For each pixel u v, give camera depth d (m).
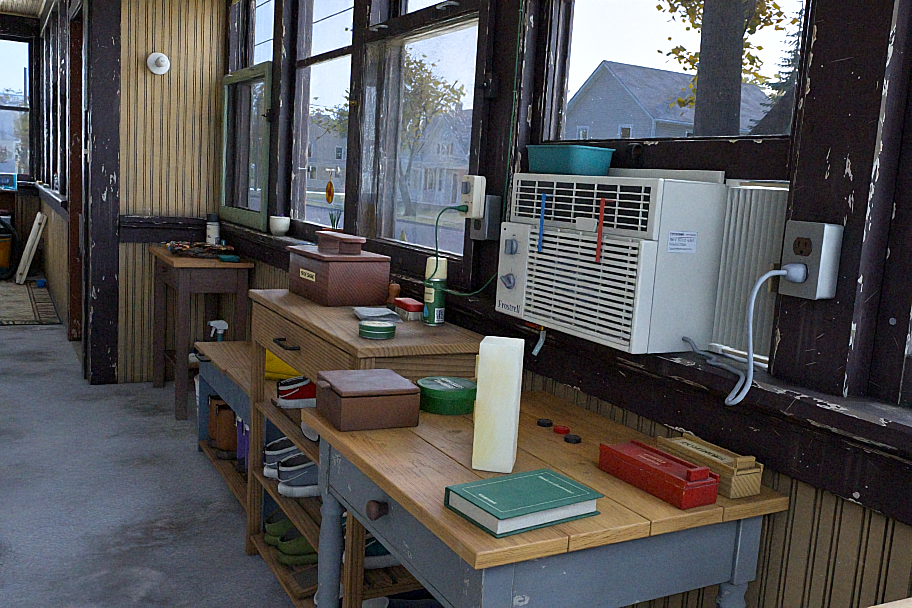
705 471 1.268
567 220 1.668
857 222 1.233
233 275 4.003
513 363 1.329
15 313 6.351
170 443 3.639
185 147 4.545
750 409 1.371
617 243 1.501
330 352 1.927
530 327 1.881
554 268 1.693
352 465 1.511
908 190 1.216
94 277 4.420
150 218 4.483
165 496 3.054
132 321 4.549
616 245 1.524
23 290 7.455
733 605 1.367
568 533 1.134
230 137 4.427
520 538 1.108
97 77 4.283
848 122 1.244
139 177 4.453
